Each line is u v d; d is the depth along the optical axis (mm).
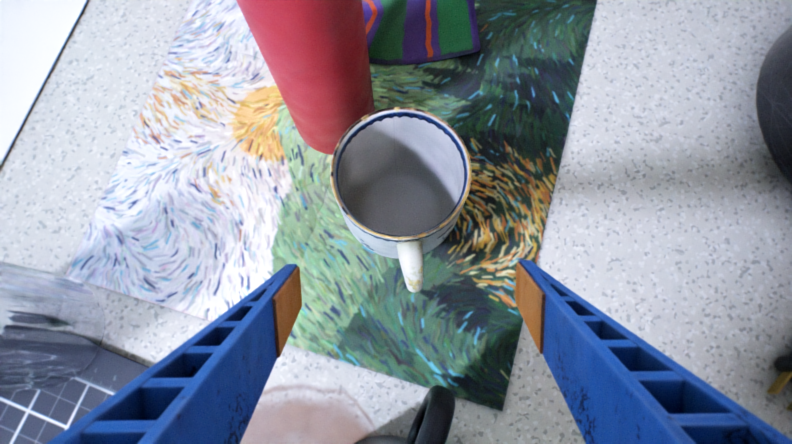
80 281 325
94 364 308
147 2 379
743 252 326
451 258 325
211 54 365
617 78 359
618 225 332
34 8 376
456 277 322
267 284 163
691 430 83
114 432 85
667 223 332
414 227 321
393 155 317
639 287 321
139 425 87
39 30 371
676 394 99
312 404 304
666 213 334
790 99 311
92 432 85
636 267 324
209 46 367
